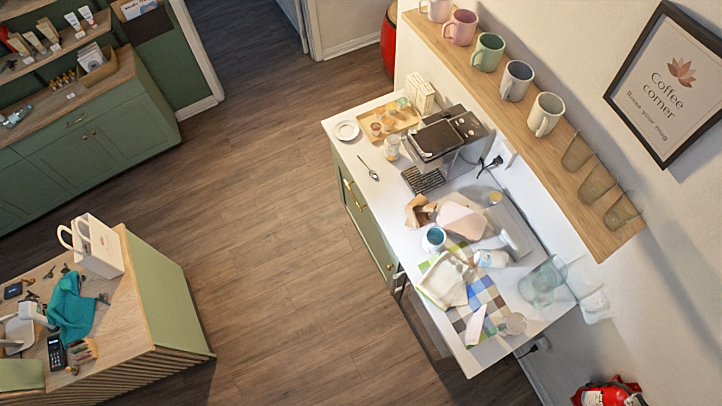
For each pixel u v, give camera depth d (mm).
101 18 1776
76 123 2012
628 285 982
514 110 1009
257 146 2725
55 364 1279
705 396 794
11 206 2168
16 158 1921
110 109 2090
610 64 762
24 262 2309
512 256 1365
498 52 998
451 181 1532
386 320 2144
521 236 1377
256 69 3097
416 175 1513
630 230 832
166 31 2132
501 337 1241
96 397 1670
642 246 879
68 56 1928
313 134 2759
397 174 1552
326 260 2321
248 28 3368
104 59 1973
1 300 1434
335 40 3017
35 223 2465
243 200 2524
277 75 3052
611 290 1071
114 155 2397
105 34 1969
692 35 521
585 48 814
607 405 1074
